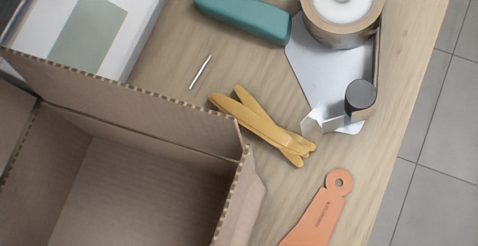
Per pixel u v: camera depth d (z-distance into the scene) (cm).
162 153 66.6
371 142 71.9
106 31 71.1
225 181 70.0
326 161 71.3
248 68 74.7
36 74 51.8
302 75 74.2
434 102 167.0
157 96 47.4
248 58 75.1
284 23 72.7
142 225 68.7
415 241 156.5
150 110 51.0
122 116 55.3
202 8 74.1
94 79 48.2
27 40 66.7
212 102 71.8
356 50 75.1
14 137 56.8
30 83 54.9
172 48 75.6
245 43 75.7
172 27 76.4
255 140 72.1
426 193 160.0
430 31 75.9
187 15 76.8
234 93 73.8
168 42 75.8
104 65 70.9
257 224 69.4
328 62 74.6
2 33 65.0
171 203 69.4
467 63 170.1
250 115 70.9
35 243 65.5
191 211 69.1
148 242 68.2
